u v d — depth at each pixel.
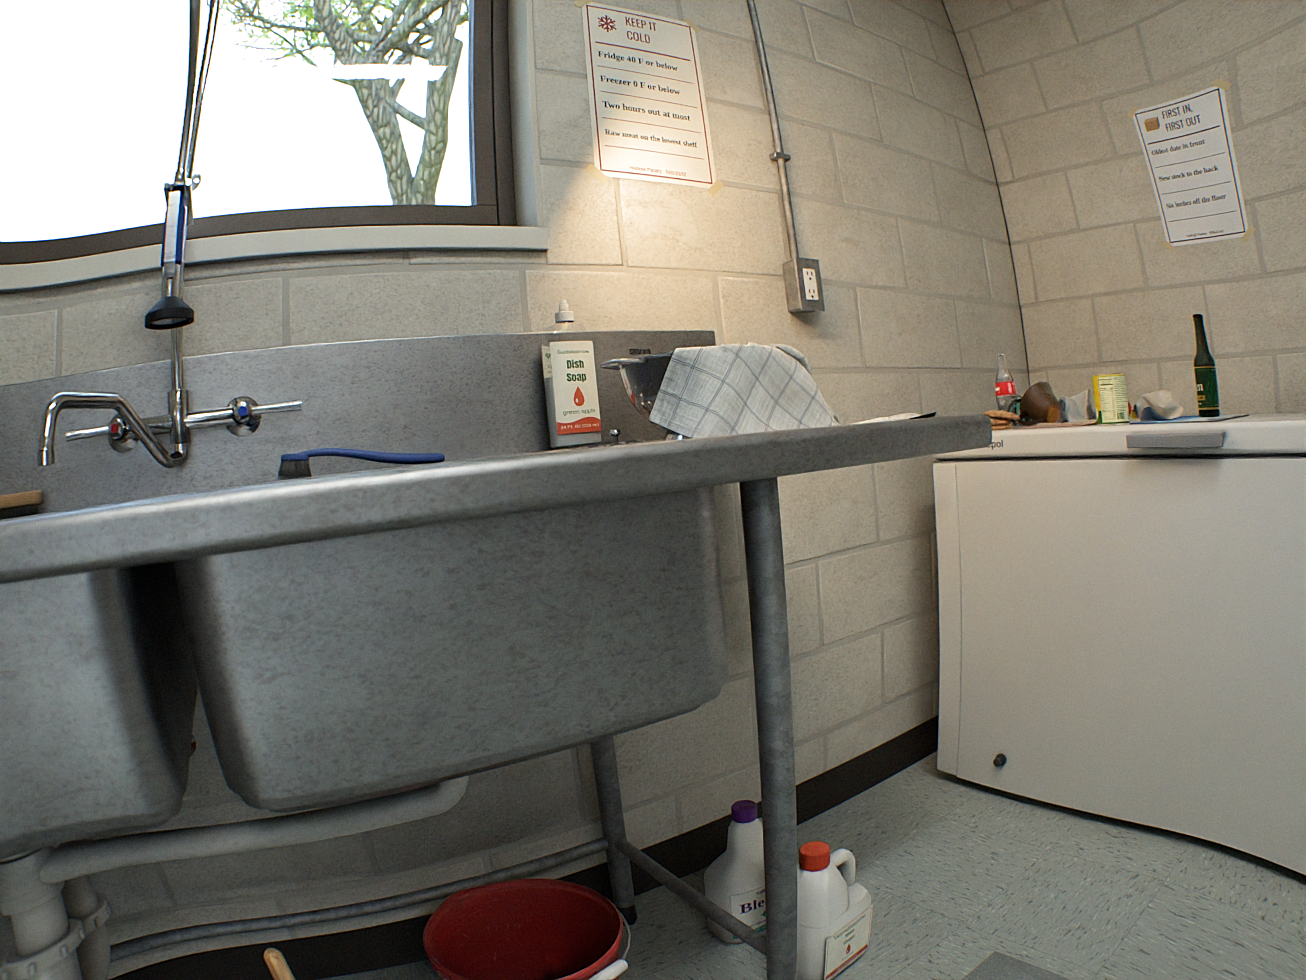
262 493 0.468
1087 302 1.836
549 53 1.231
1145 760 1.140
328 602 0.533
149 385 0.877
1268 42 1.201
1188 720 1.054
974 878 1.193
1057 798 1.337
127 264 0.852
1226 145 1.303
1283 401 1.307
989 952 0.942
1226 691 0.980
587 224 1.284
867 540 1.664
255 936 0.945
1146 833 1.124
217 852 0.651
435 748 0.577
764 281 1.499
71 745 0.405
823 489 1.587
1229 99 1.275
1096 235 1.755
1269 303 1.299
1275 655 0.891
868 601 1.672
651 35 1.348
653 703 0.687
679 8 1.389
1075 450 1.275
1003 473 1.437
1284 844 0.875
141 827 0.450
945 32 1.948
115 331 0.863
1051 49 1.676
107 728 0.425
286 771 0.509
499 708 0.607
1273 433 0.878
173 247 0.719
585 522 0.649
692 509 0.708
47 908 0.540
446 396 1.126
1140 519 1.161
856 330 1.644
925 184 1.809
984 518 1.492
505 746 0.610
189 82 0.677
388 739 0.556
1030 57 1.756
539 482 0.578
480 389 1.156
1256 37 1.216
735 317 1.459
